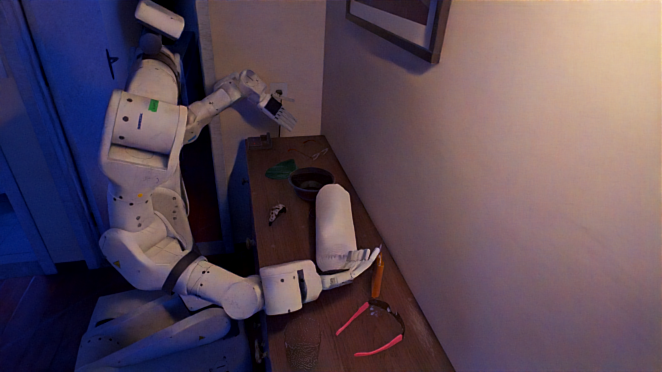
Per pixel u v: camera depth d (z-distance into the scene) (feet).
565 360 1.680
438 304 2.816
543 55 1.670
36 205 5.853
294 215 4.134
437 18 2.381
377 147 3.808
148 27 2.552
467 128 2.283
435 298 2.855
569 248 1.618
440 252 2.727
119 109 2.147
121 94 2.288
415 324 2.959
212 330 4.147
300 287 2.745
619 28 1.323
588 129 1.482
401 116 3.191
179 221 3.234
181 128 2.317
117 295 4.723
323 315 2.989
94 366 3.869
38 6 4.975
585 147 1.502
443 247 2.679
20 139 5.281
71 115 5.783
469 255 2.369
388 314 3.031
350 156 4.767
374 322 2.956
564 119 1.591
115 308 4.548
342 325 2.916
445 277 2.684
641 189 1.297
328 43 5.385
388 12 3.180
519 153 1.870
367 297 3.175
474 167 2.246
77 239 6.316
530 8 1.719
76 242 6.374
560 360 1.709
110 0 8.914
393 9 3.079
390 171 3.526
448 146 2.509
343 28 4.613
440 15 2.352
